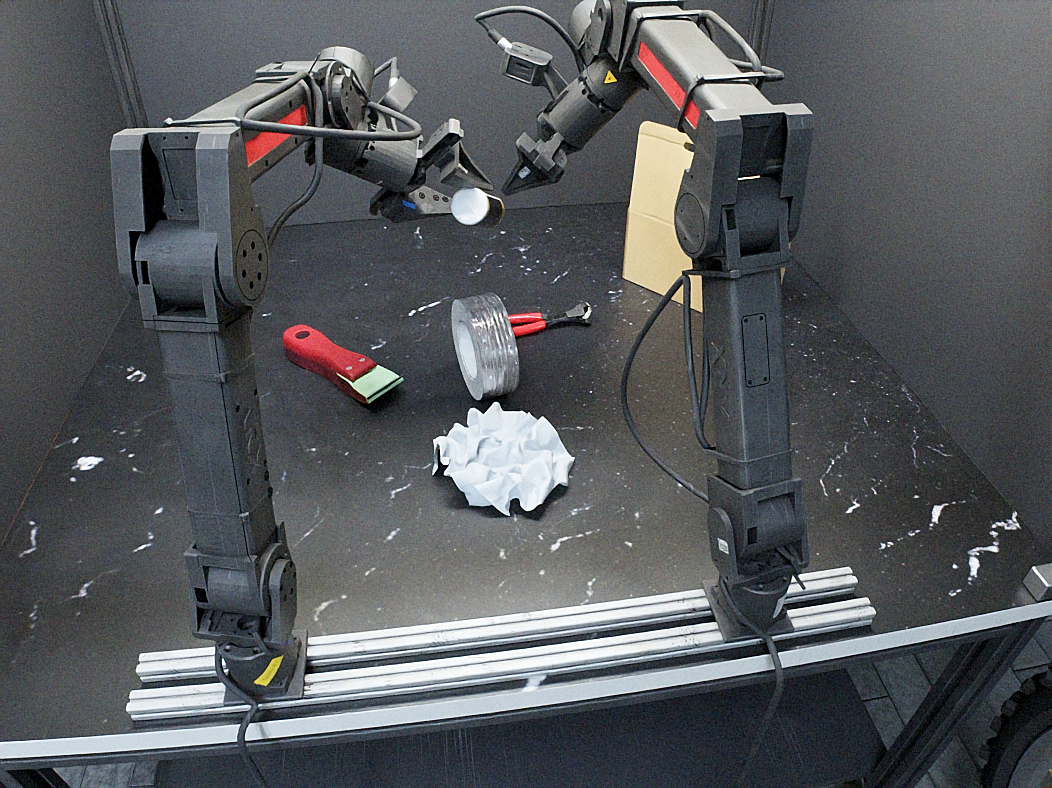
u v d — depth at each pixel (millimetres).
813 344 1090
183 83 1226
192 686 628
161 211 485
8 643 676
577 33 757
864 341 1097
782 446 610
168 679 651
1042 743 896
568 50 1297
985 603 717
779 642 689
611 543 789
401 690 643
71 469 875
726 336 589
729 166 530
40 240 918
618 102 747
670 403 979
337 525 808
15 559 760
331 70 637
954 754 1313
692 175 559
